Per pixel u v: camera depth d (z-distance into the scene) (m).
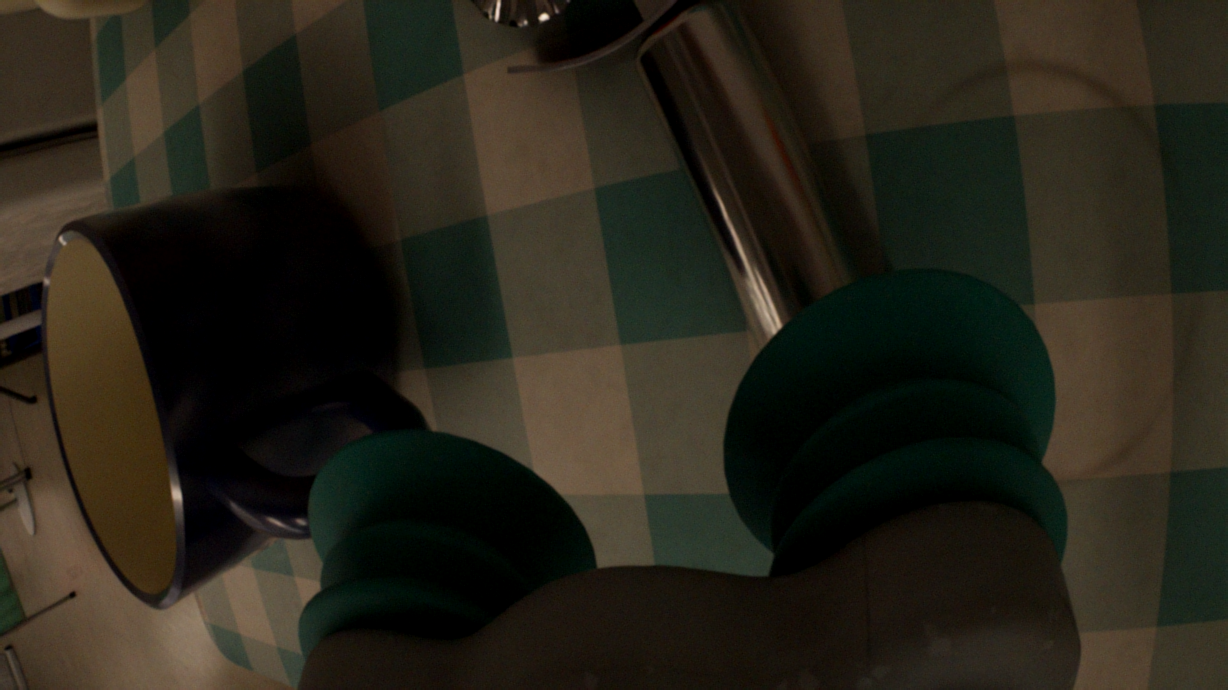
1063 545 0.051
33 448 2.627
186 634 2.060
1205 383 0.112
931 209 0.137
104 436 0.205
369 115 0.202
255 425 0.167
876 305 0.056
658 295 0.172
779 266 0.132
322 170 0.217
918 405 0.052
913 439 0.053
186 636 2.064
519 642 0.053
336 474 0.074
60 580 2.854
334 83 0.206
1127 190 0.114
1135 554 0.128
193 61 0.241
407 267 0.208
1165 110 0.105
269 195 0.196
